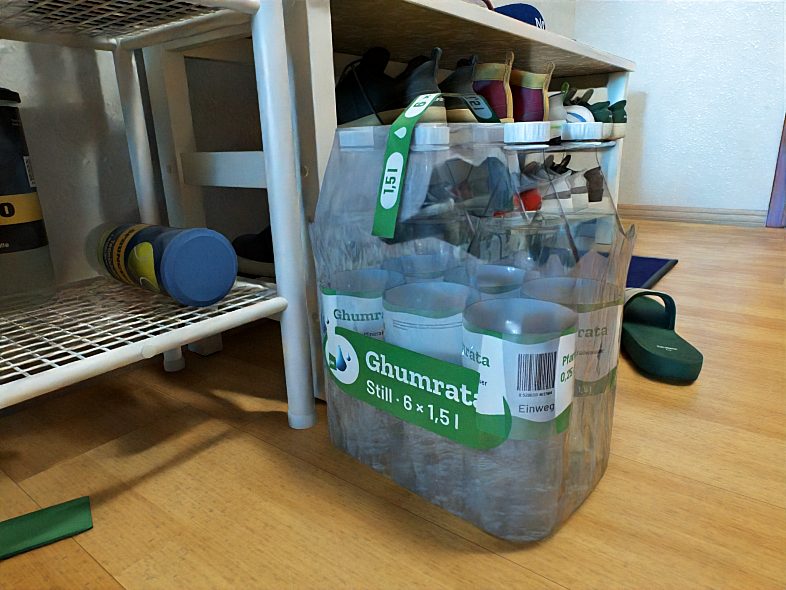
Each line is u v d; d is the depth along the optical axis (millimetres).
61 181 681
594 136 420
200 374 759
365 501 481
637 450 546
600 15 1902
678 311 961
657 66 1833
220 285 538
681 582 385
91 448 580
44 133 658
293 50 548
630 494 480
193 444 582
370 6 642
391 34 816
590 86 1476
